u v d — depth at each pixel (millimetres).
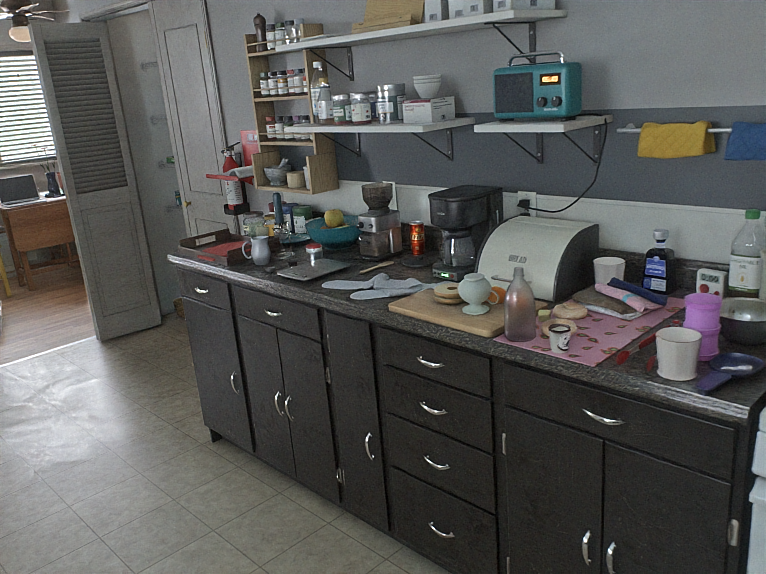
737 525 1385
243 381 2742
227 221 3689
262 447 2764
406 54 2473
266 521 2566
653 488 1494
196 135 3684
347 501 2409
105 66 4280
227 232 3020
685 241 1921
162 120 4646
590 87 2002
